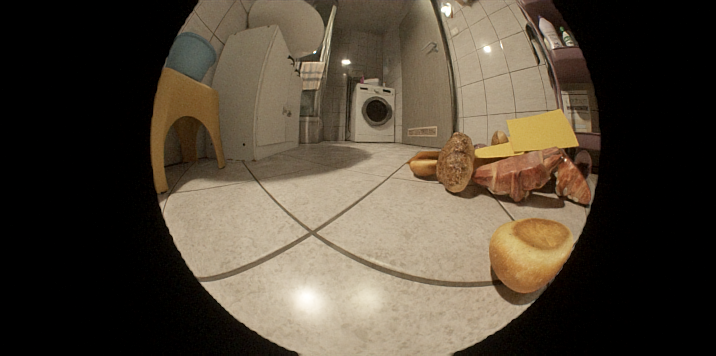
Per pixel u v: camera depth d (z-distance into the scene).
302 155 0.513
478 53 0.608
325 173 0.283
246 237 0.057
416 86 1.302
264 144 0.380
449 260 0.060
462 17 0.617
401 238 0.093
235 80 0.260
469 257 0.057
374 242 0.089
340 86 2.152
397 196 0.181
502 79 0.492
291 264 0.052
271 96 0.408
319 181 0.228
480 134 0.692
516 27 0.265
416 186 0.219
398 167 0.368
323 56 1.346
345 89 2.186
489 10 0.374
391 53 1.980
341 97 2.172
